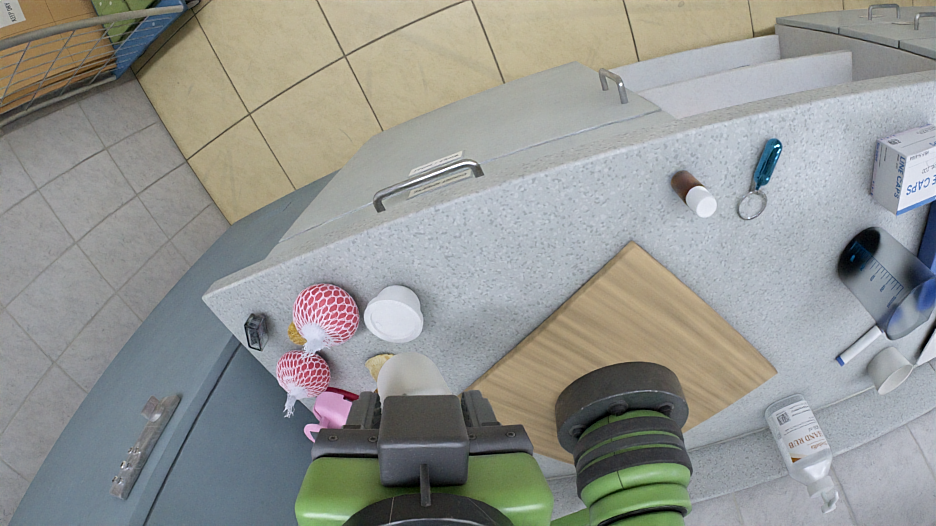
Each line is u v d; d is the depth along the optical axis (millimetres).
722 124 263
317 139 1195
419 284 394
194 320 676
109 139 917
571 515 453
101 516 309
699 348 410
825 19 591
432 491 122
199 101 1101
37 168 665
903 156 205
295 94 1097
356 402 198
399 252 371
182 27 928
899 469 365
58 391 647
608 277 355
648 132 295
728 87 627
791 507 445
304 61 1028
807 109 238
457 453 122
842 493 408
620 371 422
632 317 385
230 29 949
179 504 360
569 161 305
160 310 878
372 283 398
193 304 764
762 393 488
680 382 452
